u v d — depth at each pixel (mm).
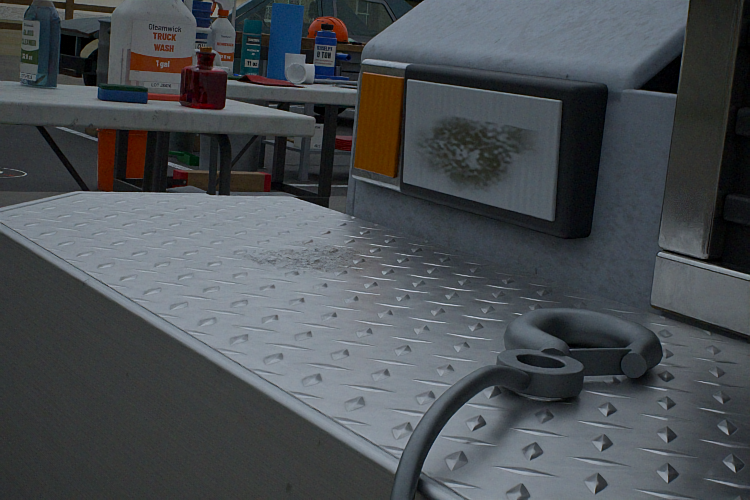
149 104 2605
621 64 880
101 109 2447
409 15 1157
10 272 881
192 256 870
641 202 854
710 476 505
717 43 782
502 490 467
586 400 600
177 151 8534
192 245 913
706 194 790
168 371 654
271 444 560
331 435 517
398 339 686
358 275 859
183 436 639
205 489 617
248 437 578
